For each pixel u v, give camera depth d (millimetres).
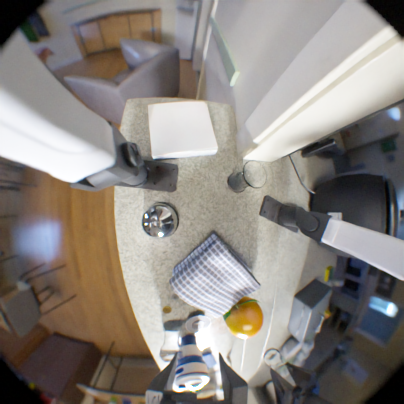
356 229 106
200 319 214
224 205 268
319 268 362
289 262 311
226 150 280
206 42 435
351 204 189
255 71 169
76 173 69
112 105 496
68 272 749
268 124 161
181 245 239
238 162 286
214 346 233
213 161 269
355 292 1047
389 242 53
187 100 265
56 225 760
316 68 58
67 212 815
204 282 179
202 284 178
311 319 227
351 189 198
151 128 212
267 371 277
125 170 104
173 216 208
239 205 278
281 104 124
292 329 279
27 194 628
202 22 574
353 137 2050
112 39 714
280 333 298
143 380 506
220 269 190
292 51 79
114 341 759
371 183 151
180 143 225
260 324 166
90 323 721
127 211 217
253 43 138
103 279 863
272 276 292
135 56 485
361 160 2110
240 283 195
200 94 825
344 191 217
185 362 135
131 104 228
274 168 316
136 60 513
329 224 151
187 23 661
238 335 161
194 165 258
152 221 170
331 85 60
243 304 208
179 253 237
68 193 828
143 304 206
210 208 260
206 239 253
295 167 343
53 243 728
